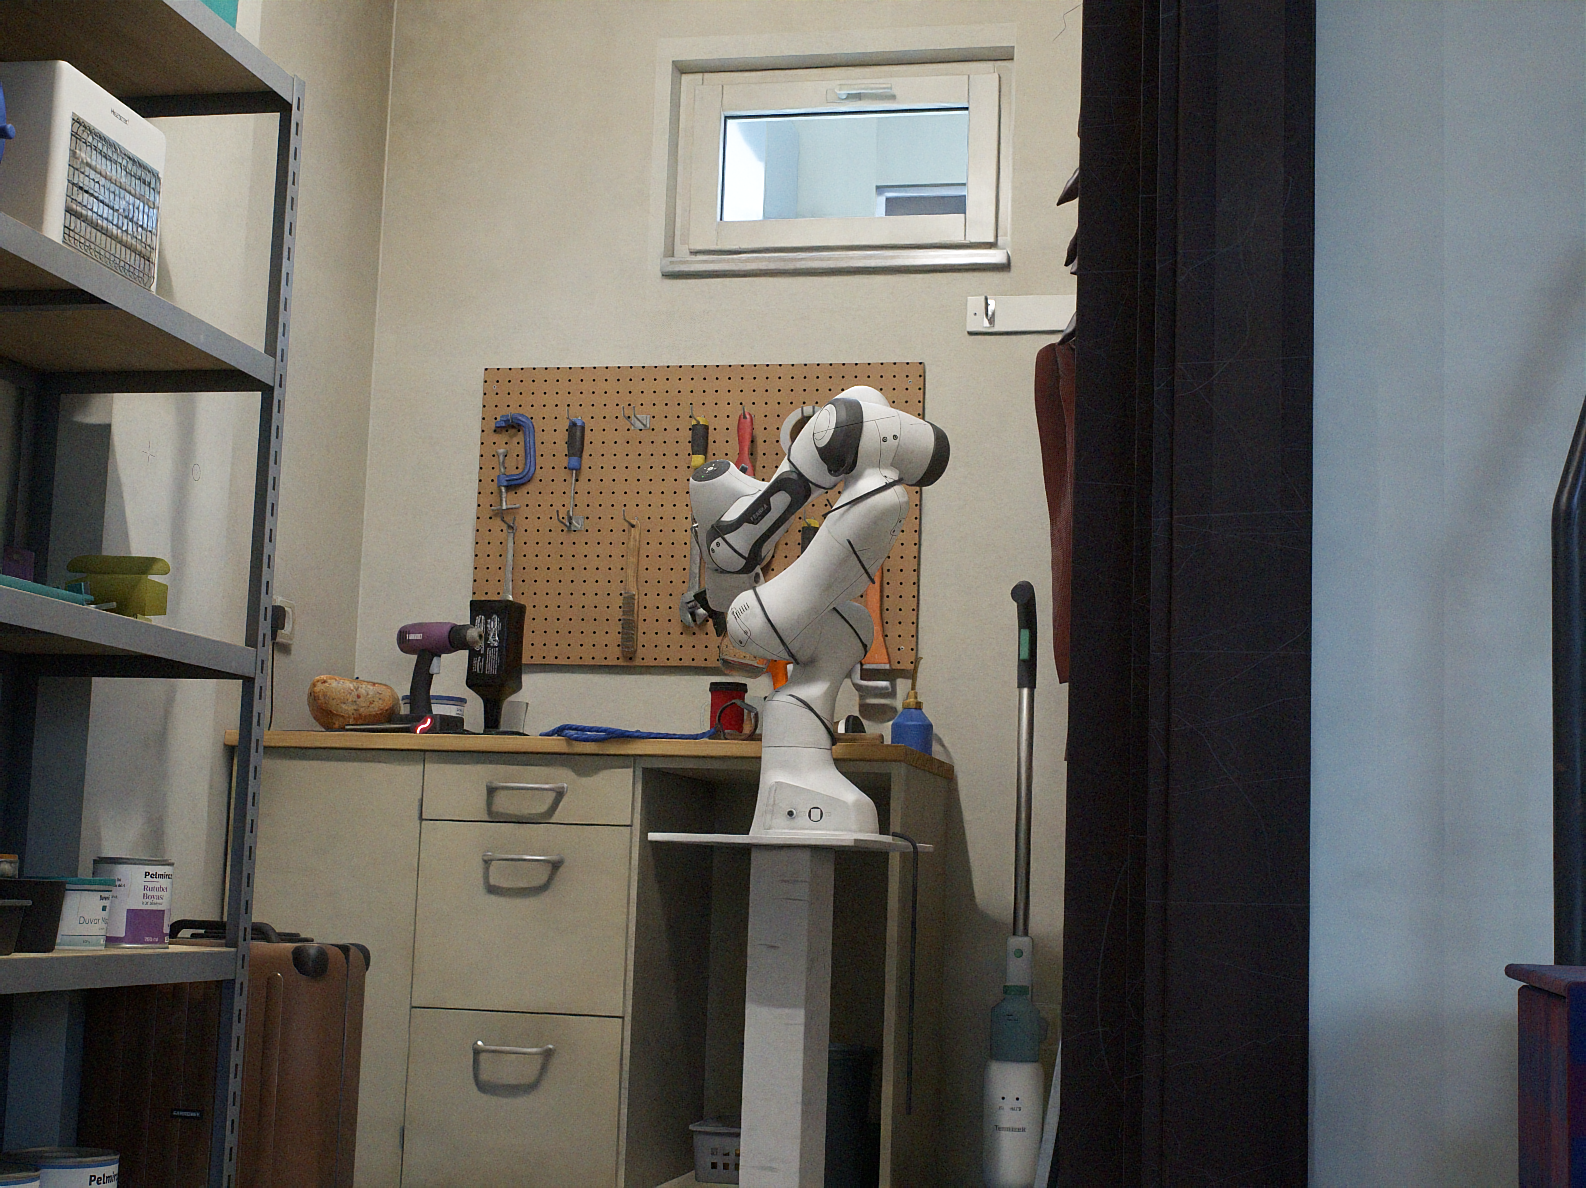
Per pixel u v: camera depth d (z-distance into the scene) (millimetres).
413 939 3999
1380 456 1090
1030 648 4055
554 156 4746
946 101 4634
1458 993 1051
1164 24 1140
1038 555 4426
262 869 4074
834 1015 4371
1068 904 1221
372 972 4006
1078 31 4545
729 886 4446
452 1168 3930
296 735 4072
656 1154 4079
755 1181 3520
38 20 3202
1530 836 1054
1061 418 4386
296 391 4409
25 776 3398
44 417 3469
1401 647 1077
